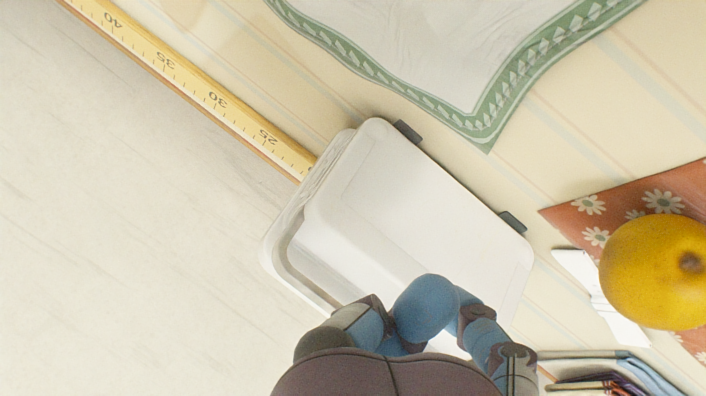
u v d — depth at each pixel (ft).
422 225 1.306
